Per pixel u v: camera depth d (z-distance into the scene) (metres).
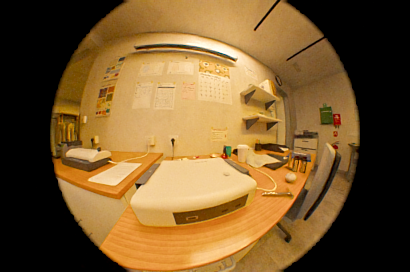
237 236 0.078
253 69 0.921
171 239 0.071
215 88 0.742
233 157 0.625
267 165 0.364
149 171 0.171
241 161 0.495
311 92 0.929
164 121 0.626
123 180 0.171
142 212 0.074
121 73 0.449
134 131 0.549
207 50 0.624
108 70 0.372
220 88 0.758
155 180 0.146
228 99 0.786
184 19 0.404
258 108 0.927
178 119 0.659
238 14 0.311
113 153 0.407
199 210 0.100
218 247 0.062
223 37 0.680
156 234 0.073
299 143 1.179
